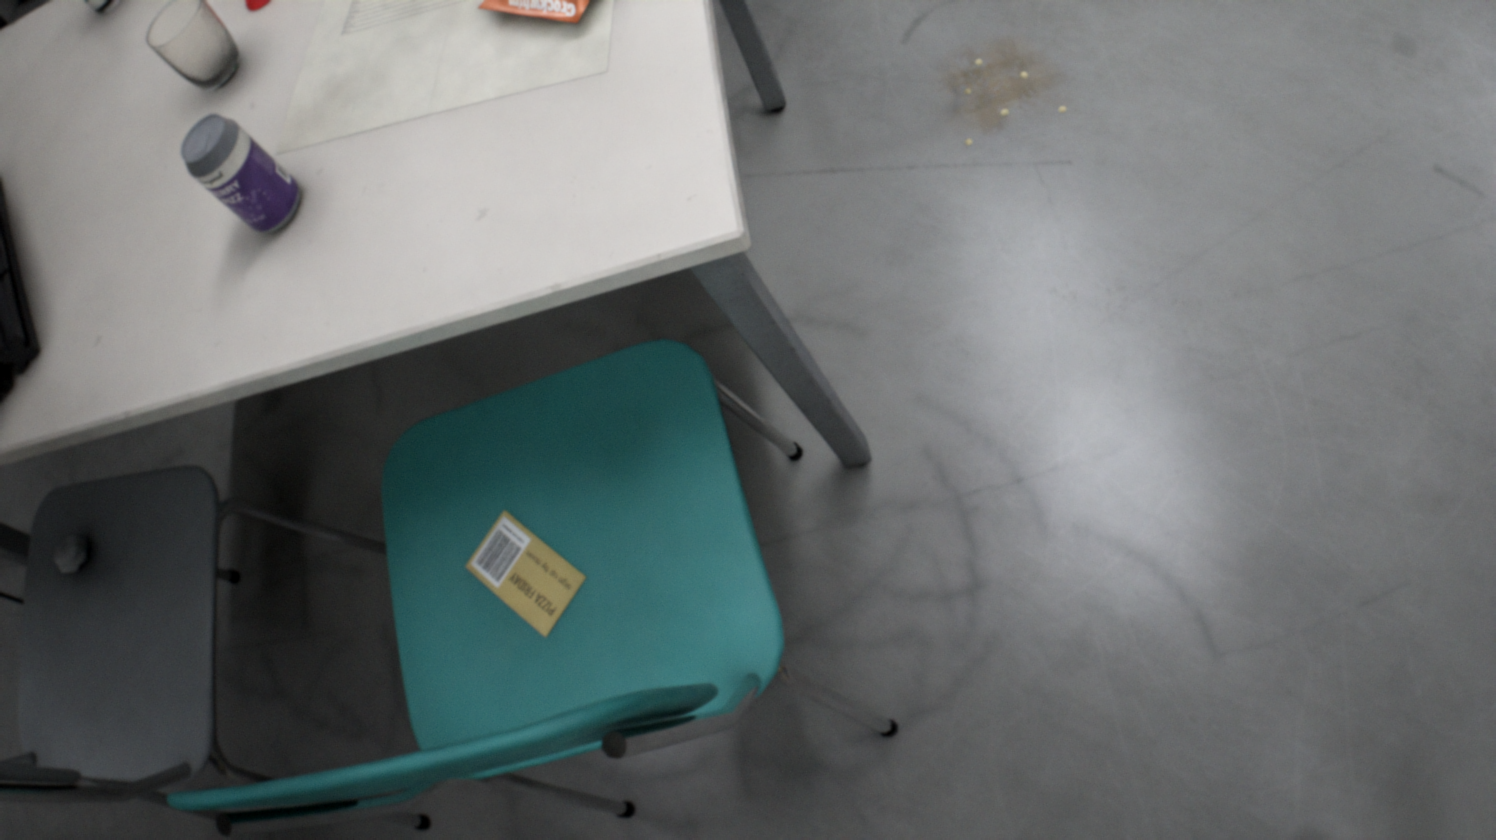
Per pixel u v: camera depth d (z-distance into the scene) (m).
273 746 1.014
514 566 0.819
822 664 1.156
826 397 1.089
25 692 0.646
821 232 1.566
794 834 1.017
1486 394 1.345
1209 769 1.059
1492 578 1.179
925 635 1.180
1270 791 1.036
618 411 0.924
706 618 0.798
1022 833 1.019
